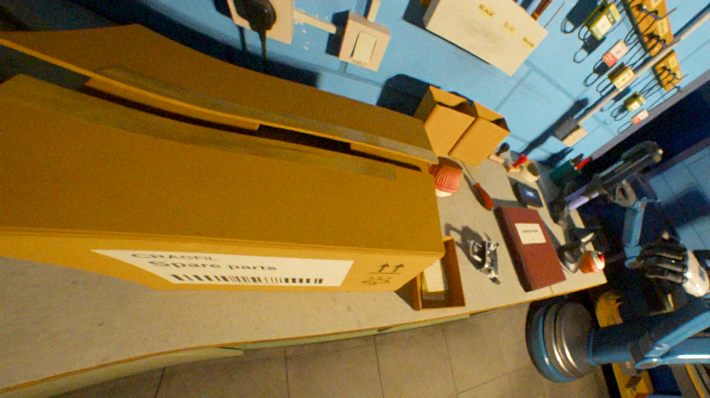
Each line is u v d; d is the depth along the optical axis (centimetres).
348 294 32.1
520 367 150.1
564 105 62.8
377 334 113.5
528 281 50.9
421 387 112.6
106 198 11.8
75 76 21.8
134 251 13.3
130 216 12.0
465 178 57.5
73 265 13.8
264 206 16.7
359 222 20.7
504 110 61.6
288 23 29.7
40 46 12.6
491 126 50.6
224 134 16.7
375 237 21.0
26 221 10.6
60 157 11.8
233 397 72.7
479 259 44.7
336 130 21.7
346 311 31.0
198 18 29.9
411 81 48.7
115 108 13.6
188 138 15.1
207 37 31.6
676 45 48.3
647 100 64.0
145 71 14.6
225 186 15.5
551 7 37.7
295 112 20.3
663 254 54.9
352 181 21.9
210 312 22.4
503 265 51.4
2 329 16.9
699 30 46.3
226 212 15.0
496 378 137.0
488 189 60.7
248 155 17.3
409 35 39.2
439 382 118.5
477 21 34.3
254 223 15.9
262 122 17.6
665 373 177.9
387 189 23.7
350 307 31.5
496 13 33.4
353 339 106.4
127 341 18.4
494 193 61.4
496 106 60.0
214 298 23.1
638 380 172.5
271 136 26.8
